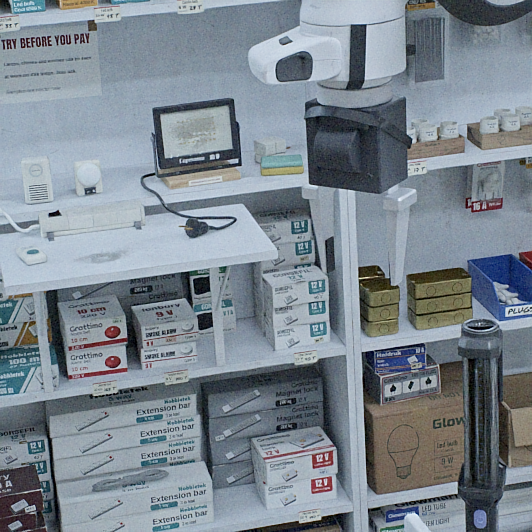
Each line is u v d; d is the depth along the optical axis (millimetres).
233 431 3354
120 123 3136
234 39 3134
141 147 3164
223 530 3244
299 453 3281
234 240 2792
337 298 3182
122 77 3105
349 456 3271
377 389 3303
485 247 3435
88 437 3244
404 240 1297
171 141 3003
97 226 2884
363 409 3228
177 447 3300
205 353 3177
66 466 3252
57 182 3085
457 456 3341
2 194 3027
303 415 3381
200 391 3386
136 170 3135
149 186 3022
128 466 3287
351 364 3184
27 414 3304
